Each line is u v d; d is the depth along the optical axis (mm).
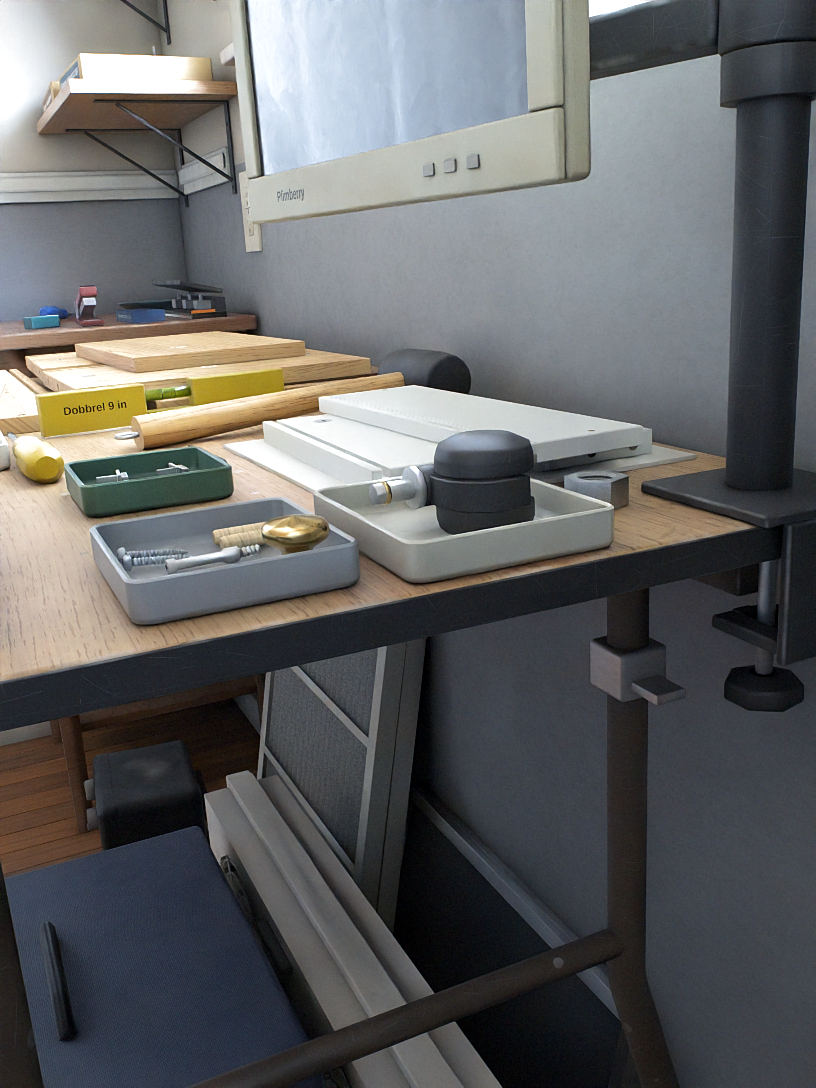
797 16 466
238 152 1522
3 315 1821
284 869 1024
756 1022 741
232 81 1469
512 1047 1018
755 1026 742
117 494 590
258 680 1736
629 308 737
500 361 918
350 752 1246
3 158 1765
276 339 1170
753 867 715
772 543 507
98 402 901
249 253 1554
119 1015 819
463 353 980
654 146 684
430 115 516
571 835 944
